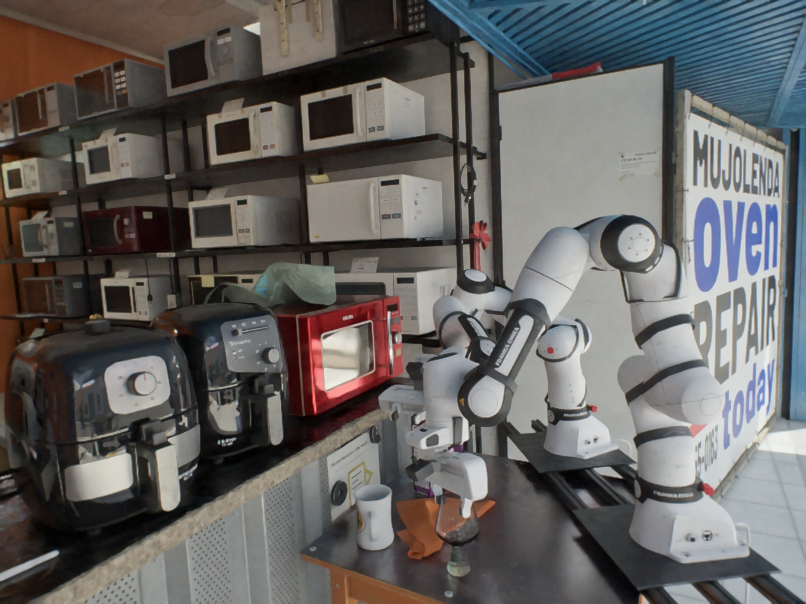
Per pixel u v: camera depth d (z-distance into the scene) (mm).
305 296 1655
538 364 2624
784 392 3995
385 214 2424
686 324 1048
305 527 1334
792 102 3024
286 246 2861
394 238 2467
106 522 891
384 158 2690
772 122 3564
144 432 884
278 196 3339
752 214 3109
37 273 4467
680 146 2153
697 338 2422
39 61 4510
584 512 1268
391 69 2579
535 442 1711
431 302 2499
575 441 1584
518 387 2688
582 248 1028
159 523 915
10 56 4320
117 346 899
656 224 2299
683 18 1943
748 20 1894
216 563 1042
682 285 1041
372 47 2398
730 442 2967
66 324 4657
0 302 4280
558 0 1823
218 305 1268
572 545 1198
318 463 1322
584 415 1600
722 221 2646
